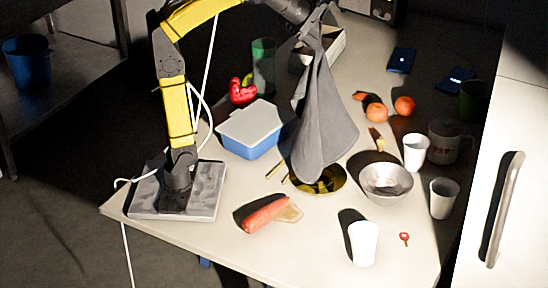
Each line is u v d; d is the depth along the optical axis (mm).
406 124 1998
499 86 1155
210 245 1607
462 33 2445
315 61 1634
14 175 2937
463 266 1403
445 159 1832
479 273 1391
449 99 2104
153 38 1446
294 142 1769
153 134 3206
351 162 1856
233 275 2512
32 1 2718
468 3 2483
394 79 2196
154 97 3458
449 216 1687
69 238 2662
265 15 2954
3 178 2950
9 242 2644
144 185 1754
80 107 3385
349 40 2402
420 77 2206
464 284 1427
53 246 2628
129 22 3380
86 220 2743
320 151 1730
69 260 2570
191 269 2535
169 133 1625
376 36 2426
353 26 2486
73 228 2706
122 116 3324
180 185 1708
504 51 1119
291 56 2191
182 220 1671
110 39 3511
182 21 1465
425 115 2035
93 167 3011
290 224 1664
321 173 1817
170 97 1565
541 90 1120
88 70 3280
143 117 3317
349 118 1718
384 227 1656
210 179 1774
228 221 1672
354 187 1774
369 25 2493
